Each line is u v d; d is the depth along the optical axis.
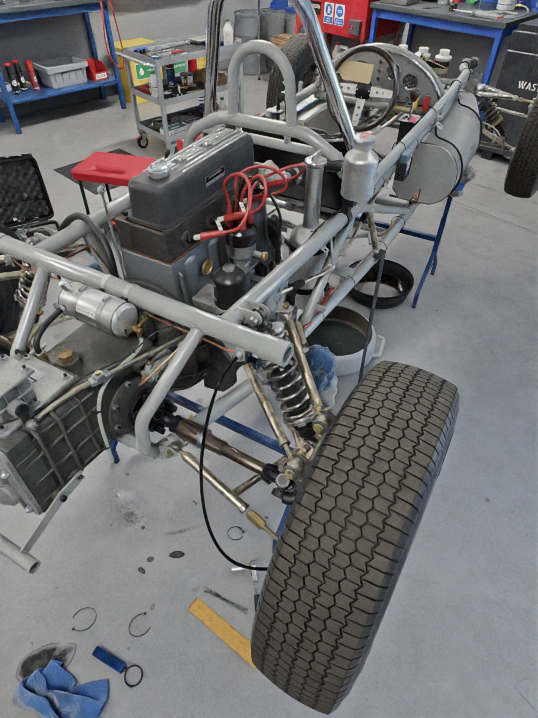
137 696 1.345
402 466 0.622
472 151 1.906
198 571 1.584
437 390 0.735
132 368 0.998
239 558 1.614
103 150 4.128
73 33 4.668
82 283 1.030
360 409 0.686
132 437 1.070
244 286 1.063
